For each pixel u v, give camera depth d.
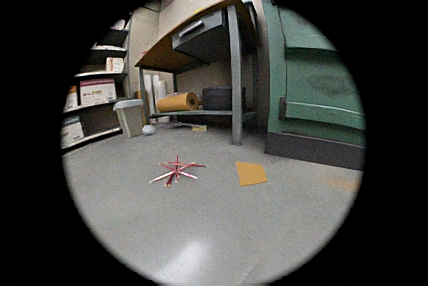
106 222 0.153
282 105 0.367
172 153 0.547
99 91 0.803
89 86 0.679
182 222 0.197
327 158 0.322
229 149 0.568
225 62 1.077
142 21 1.079
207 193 0.284
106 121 1.191
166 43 0.686
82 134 0.710
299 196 0.229
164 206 0.236
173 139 0.783
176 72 1.415
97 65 0.838
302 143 0.377
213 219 0.206
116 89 1.218
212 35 0.515
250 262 0.112
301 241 0.121
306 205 0.196
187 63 1.231
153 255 0.119
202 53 0.774
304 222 0.157
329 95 0.265
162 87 1.574
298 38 0.221
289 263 0.090
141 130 1.000
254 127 1.052
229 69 1.086
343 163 0.277
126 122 0.844
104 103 0.881
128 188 0.284
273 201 0.234
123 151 0.587
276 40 0.291
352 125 0.206
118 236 0.133
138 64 0.953
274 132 0.438
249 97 1.084
